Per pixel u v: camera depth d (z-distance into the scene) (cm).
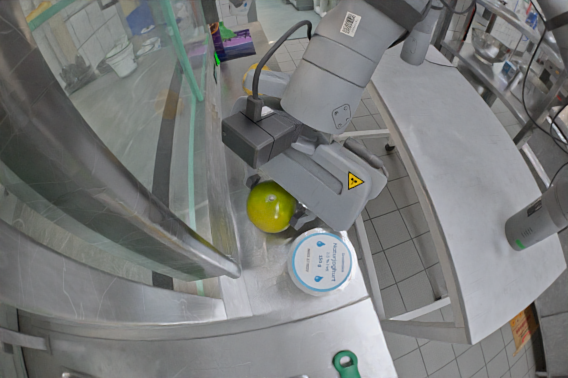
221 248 22.5
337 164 21.9
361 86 19.4
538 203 29.6
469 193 44.6
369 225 126.5
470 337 28.6
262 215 27.7
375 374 21.7
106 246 7.0
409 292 105.6
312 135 24.6
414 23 14.8
